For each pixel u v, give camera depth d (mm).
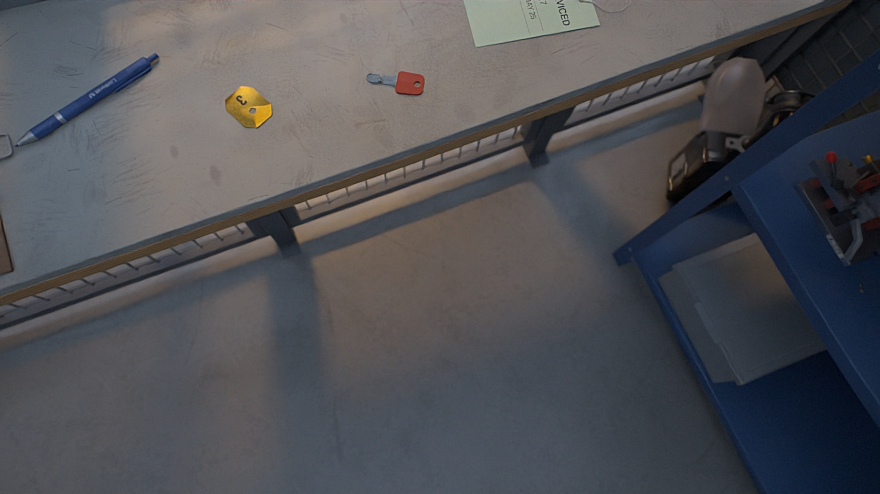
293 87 529
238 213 504
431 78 535
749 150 921
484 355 1434
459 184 1564
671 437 1392
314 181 503
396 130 519
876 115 1014
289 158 509
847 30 1293
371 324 1449
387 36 547
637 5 563
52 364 1403
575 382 1422
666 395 1420
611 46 549
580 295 1485
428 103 528
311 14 551
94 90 510
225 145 510
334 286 1474
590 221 1543
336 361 1421
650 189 1574
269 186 501
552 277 1496
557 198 1560
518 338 1449
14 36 535
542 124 1417
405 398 1400
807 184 962
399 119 522
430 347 1436
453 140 535
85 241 482
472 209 1544
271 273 1480
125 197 494
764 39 1414
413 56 541
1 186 494
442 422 1387
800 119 809
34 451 1348
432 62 540
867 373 889
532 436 1384
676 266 1263
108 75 527
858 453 1280
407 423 1384
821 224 948
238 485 1337
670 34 555
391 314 1457
